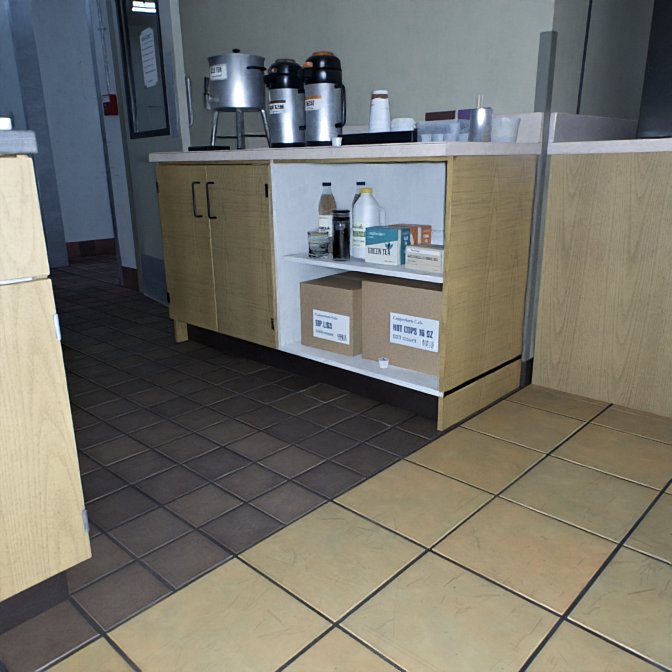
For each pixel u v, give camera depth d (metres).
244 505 1.552
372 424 2.019
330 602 1.207
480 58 2.178
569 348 2.228
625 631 1.128
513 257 2.102
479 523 1.462
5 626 1.144
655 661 1.063
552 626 1.142
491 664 1.057
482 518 1.482
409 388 2.095
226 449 1.862
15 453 1.027
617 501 1.549
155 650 1.098
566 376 2.259
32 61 4.840
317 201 2.434
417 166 2.429
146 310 3.657
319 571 1.298
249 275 2.443
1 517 1.030
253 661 1.070
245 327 2.538
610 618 1.159
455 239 1.808
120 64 3.616
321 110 2.379
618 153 1.973
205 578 1.283
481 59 2.176
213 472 1.721
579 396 2.233
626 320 2.068
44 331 1.024
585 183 2.063
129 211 4.119
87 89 5.619
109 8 3.671
